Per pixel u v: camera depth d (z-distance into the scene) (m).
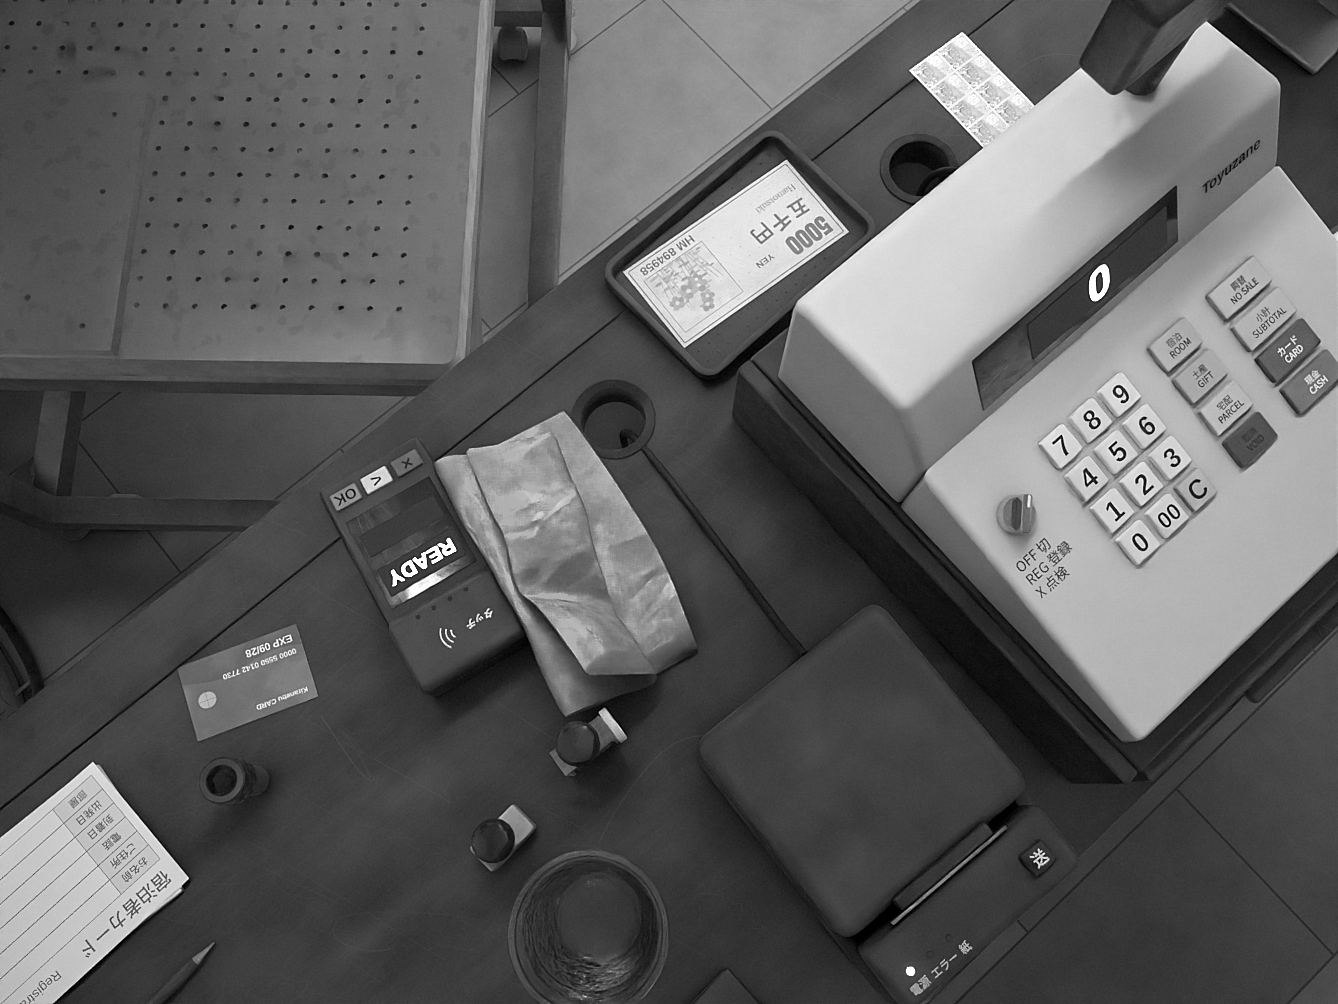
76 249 0.978
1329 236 0.693
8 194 0.991
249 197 1.003
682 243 0.866
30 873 0.760
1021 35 0.914
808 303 0.622
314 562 0.814
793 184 0.877
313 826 0.772
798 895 0.761
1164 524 0.661
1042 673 0.694
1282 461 0.680
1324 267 0.692
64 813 0.769
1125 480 0.660
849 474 0.723
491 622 0.758
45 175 0.995
